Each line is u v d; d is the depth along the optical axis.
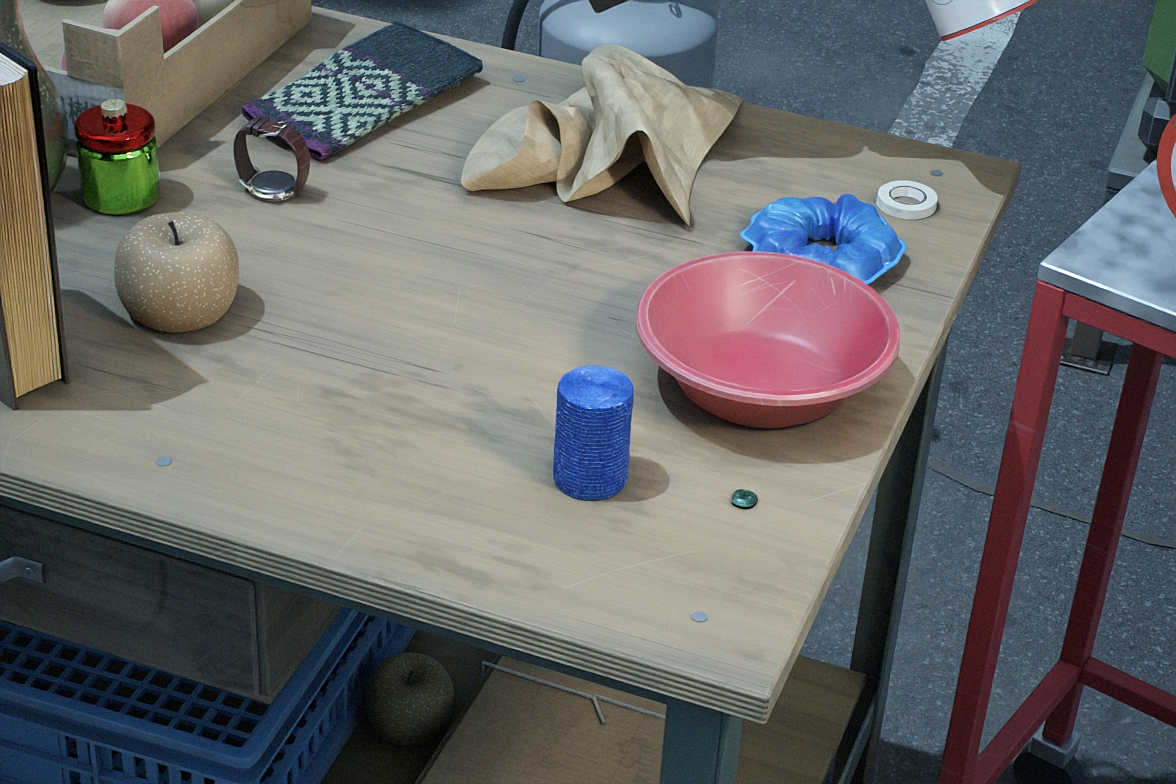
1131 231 1.724
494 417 1.482
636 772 1.909
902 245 1.664
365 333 1.558
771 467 1.451
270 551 1.360
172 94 1.752
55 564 1.514
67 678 2.030
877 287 1.640
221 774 1.788
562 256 1.655
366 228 1.674
